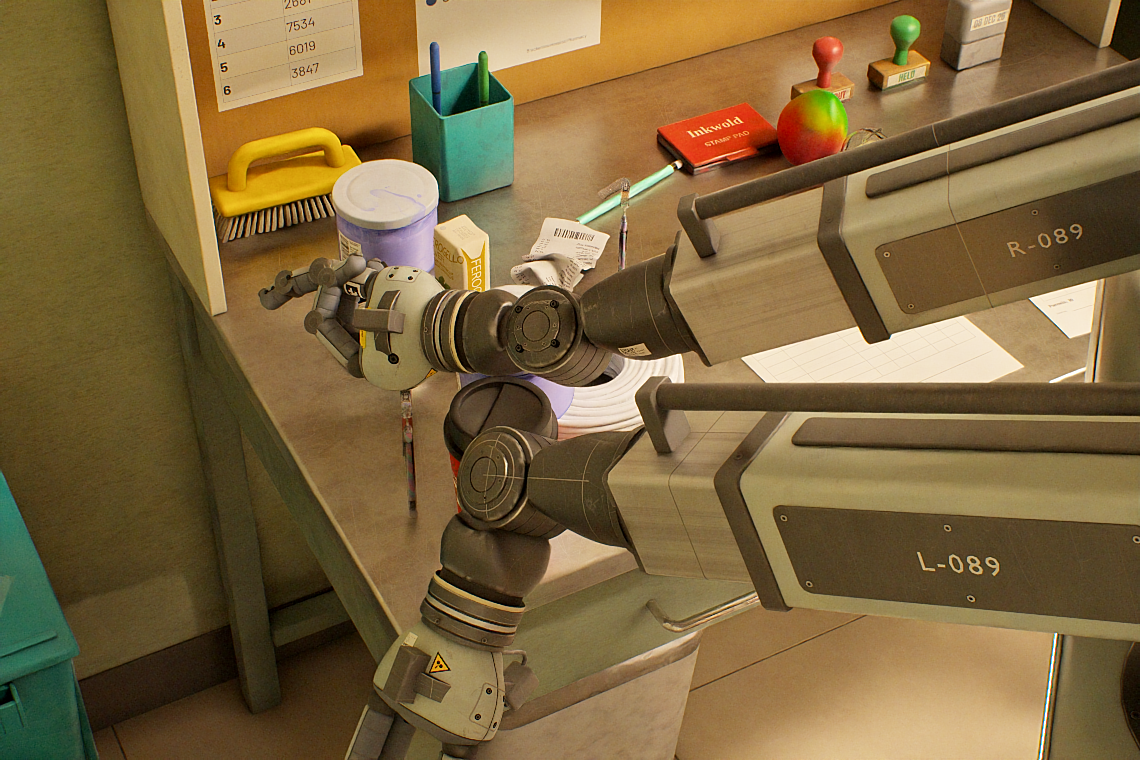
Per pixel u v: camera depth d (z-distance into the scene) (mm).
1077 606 781
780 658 2240
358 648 2240
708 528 908
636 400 920
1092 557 759
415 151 1713
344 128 1734
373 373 1231
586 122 1803
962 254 1027
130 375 1830
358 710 2165
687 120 1782
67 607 1988
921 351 1530
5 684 1355
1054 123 1012
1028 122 1032
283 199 1633
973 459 800
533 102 1830
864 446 845
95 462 1878
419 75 1740
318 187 1643
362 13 1663
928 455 817
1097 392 757
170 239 1612
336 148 1649
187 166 1445
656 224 1669
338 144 1650
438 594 1020
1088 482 751
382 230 1545
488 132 1657
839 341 1539
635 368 1427
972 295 1045
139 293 1772
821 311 1085
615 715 1874
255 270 1604
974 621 825
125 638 2065
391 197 1563
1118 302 1052
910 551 821
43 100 1589
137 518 1958
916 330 1552
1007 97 1854
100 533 1944
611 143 1774
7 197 1631
